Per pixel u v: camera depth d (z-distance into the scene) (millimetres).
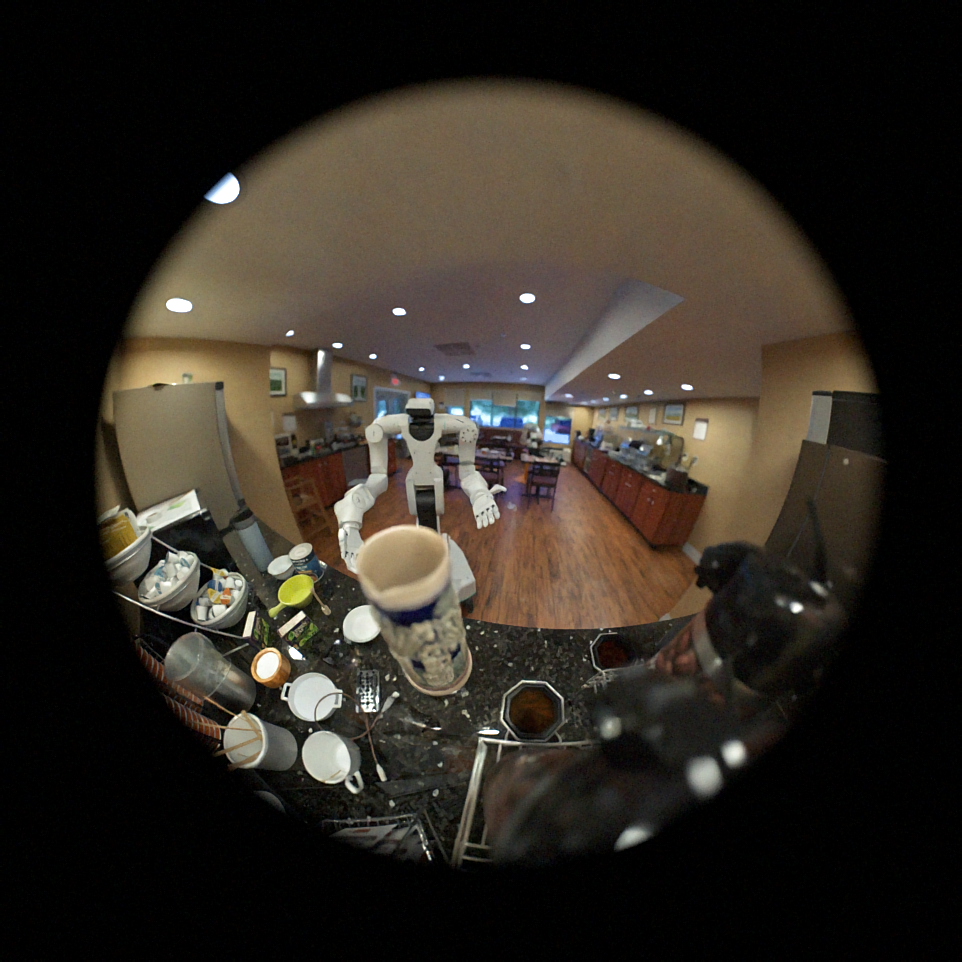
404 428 802
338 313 1241
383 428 780
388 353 2821
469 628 399
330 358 2174
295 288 380
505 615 1206
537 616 1192
